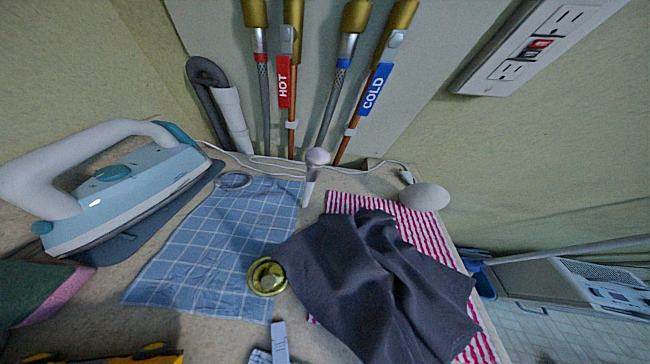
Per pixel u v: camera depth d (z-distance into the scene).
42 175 0.151
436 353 0.144
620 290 0.547
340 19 0.192
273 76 0.265
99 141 0.182
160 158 0.247
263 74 0.243
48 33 0.190
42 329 0.153
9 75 0.175
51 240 0.175
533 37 0.164
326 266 0.200
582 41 0.178
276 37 0.219
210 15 0.212
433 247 0.226
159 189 0.243
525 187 0.388
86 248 0.199
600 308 0.510
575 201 0.396
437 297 0.162
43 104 0.200
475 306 0.177
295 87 0.254
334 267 0.189
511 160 0.329
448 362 0.140
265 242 0.225
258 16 0.184
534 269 0.656
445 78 0.222
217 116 0.337
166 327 0.158
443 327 0.161
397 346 0.140
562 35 0.159
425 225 0.253
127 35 0.257
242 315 0.166
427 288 0.167
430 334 0.152
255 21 0.187
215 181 0.296
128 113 0.286
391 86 0.244
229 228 0.238
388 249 0.194
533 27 0.159
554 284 0.597
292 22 0.183
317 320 0.162
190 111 0.385
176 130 0.258
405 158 0.382
